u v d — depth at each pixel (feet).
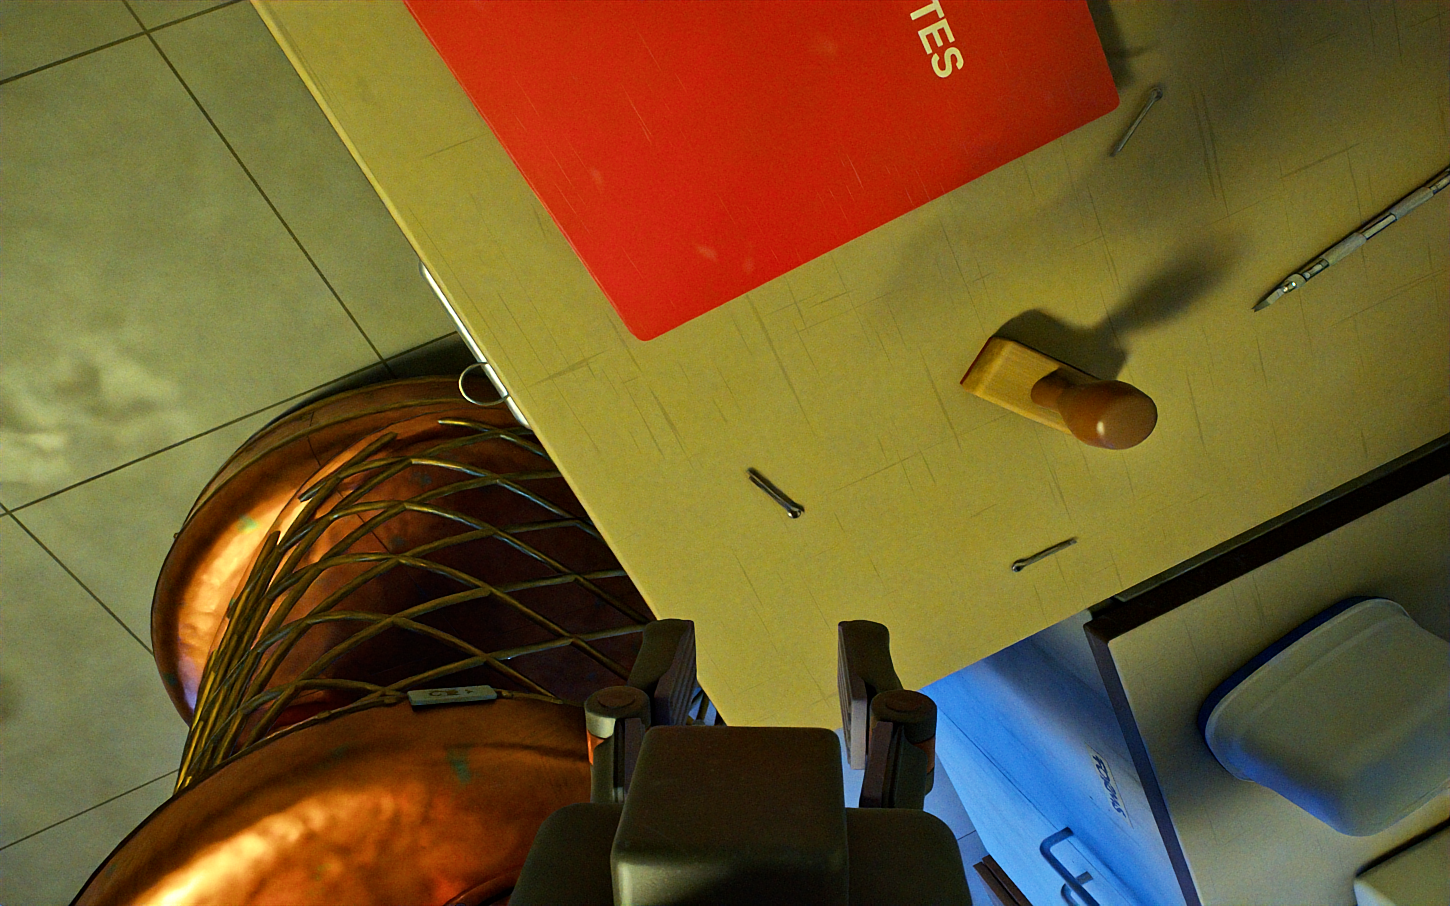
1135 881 2.760
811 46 1.125
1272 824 2.164
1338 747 1.735
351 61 1.033
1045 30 1.198
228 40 3.039
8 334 3.162
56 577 3.482
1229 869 2.180
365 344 3.489
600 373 1.237
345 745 1.685
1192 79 1.323
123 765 3.811
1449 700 1.712
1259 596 1.881
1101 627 1.853
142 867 1.625
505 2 1.020
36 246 3.095
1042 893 4.313
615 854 0.451
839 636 0.893
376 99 1.052
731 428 1.318
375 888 1.695
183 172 3.135
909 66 1.166
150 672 3.706
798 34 1.116
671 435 1.296
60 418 3.296
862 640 0.865
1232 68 1.334
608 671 3.511
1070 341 1.422
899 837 0.547
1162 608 1.843
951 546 1.498
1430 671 1.756
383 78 1.047
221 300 3.304
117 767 3.807
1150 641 1.840
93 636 3.595
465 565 3.202
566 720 1.843
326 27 1.015
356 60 1.034
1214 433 1.566
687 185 1.143
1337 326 1.558
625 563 1.349
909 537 1.469
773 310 1.272
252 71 3.087
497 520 3.176
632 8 1.056
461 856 1.720
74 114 2.996
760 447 1.341
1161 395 1.507
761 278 1.211
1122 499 1.562
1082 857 3.192
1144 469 1.552
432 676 2.236
